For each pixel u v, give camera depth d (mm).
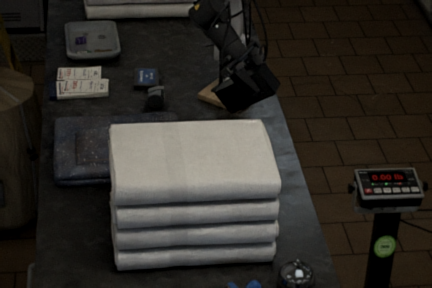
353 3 5861
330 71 5163
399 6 5847
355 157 4500
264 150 2174
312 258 2233
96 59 2959
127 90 2827
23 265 3808
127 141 2188
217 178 2084
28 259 3838
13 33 5088
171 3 3196
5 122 3719
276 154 2578
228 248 2173
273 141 2629
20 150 3808
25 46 5097
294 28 5563
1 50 5093
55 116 2699
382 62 5262
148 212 2087
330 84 5049
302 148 4548
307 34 5507
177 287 2137
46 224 2305
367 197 2633
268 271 2191
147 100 2716
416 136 4664
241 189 2086
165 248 2160
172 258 2164
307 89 4999
